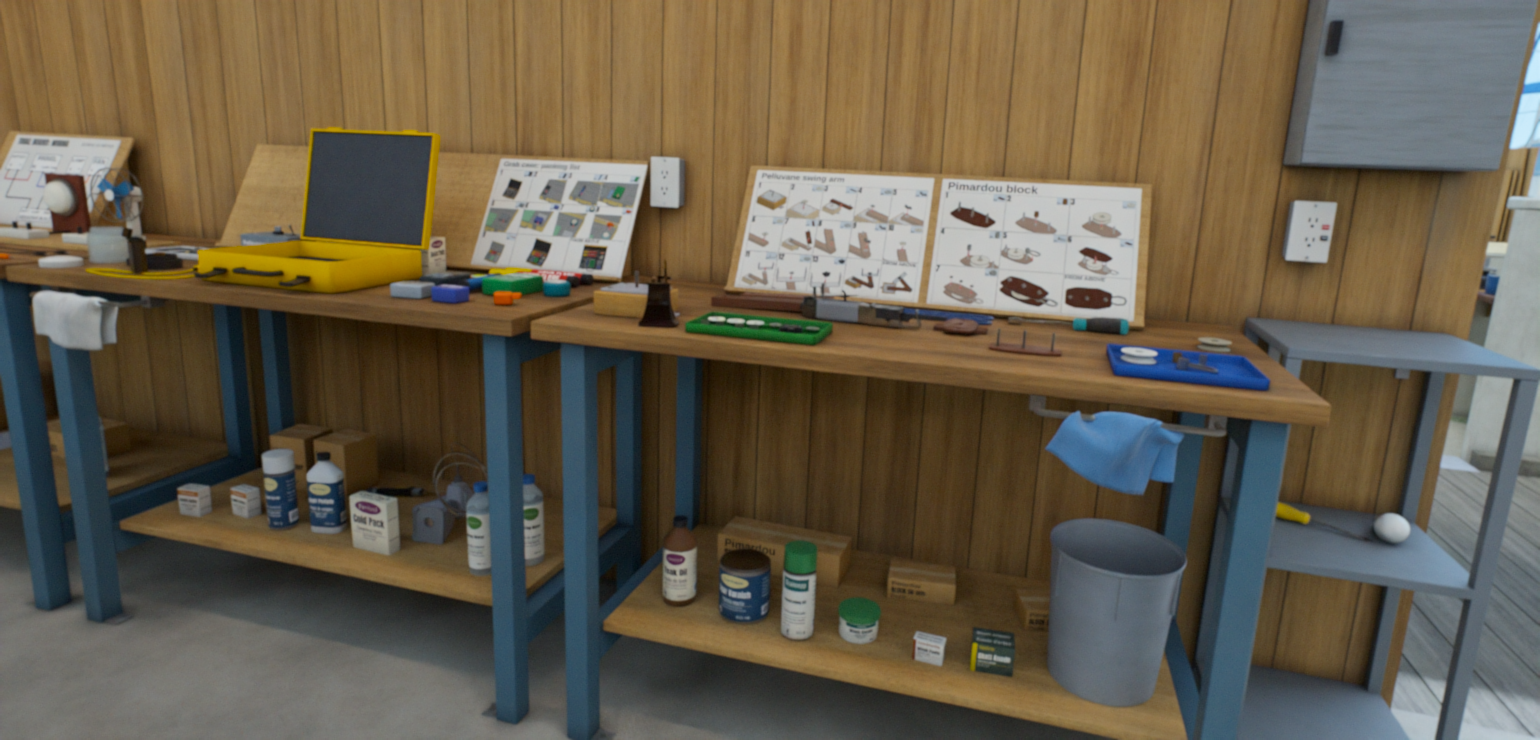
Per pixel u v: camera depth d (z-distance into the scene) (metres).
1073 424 1.230
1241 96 1.729
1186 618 1.957
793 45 1.969
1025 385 1.304
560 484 2.382
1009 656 1.597
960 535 2.075
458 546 2.036
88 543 2.043
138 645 1.999
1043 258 1.782
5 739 1.687
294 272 1.733
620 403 2.175
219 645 2.008
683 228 2.132
